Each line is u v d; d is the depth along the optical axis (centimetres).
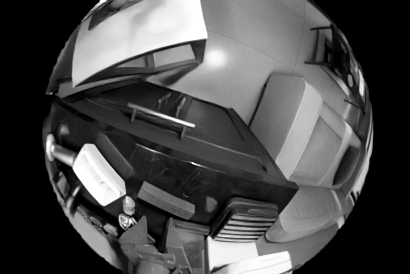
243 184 31.1
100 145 27.5
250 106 118.1
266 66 108.7
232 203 30.1
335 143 71.3
